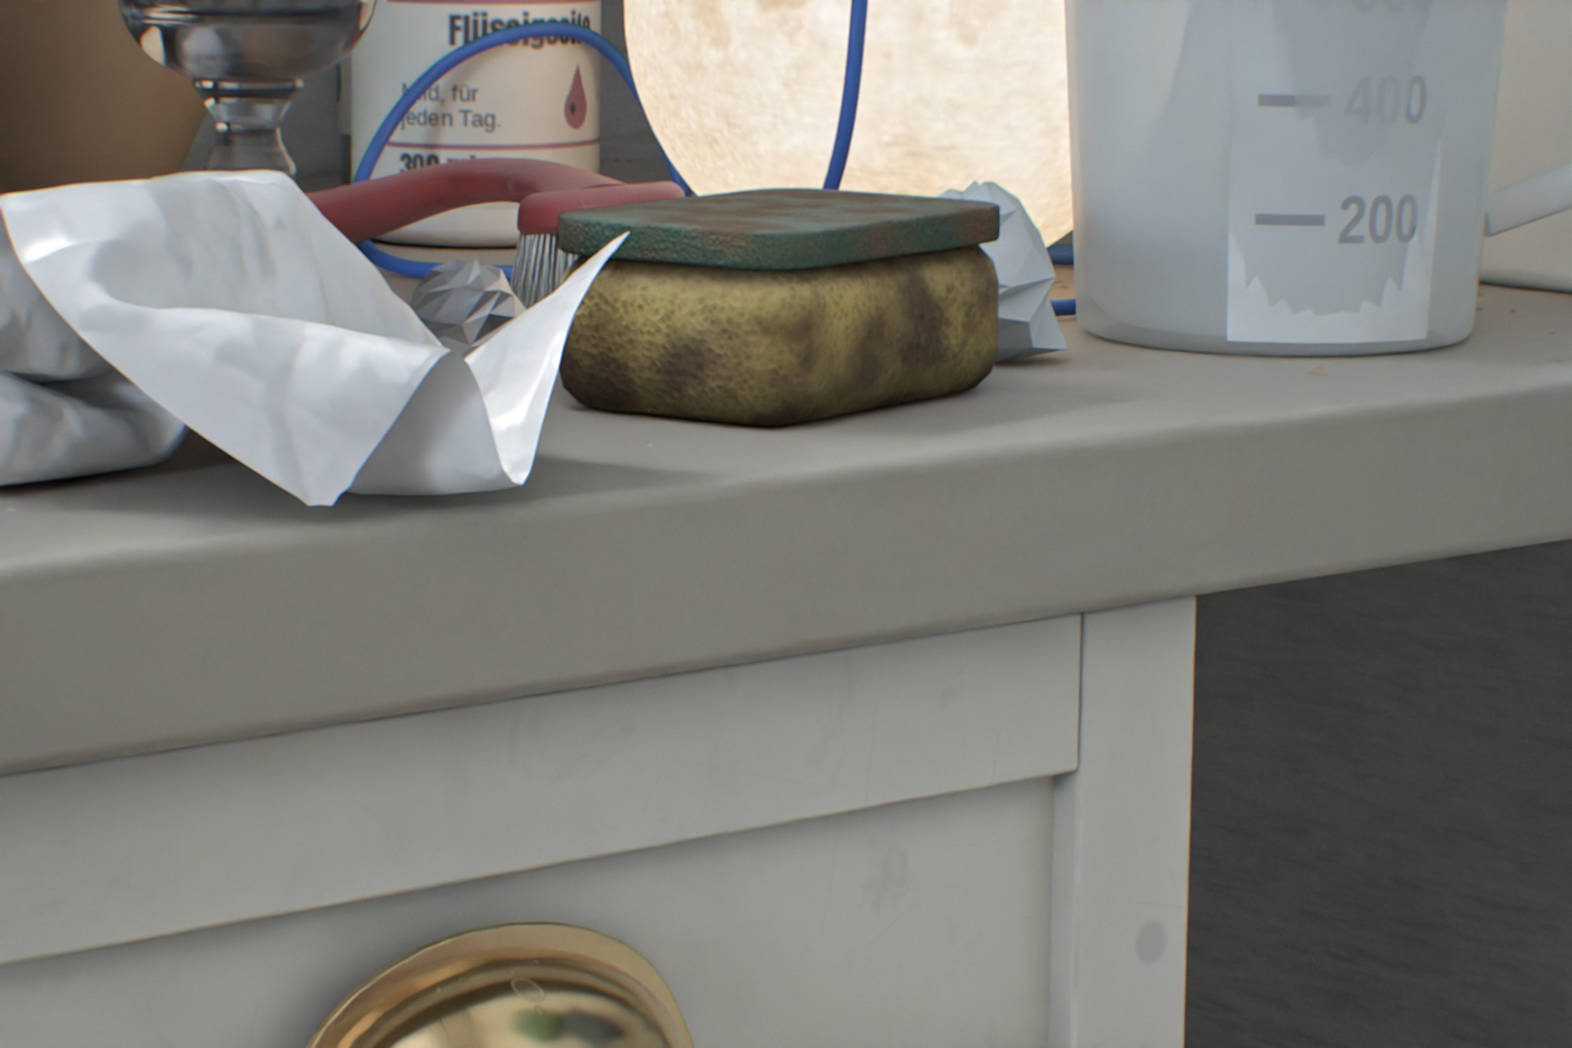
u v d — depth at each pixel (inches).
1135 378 42.47
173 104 52.75
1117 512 39.03
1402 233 43.96
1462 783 65.00
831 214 39.99
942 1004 39.95
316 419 33.45
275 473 33.57
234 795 34.39
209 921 34.40
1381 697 65.98
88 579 32.40
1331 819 66.93
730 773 37.58
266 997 35.22
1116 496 39.00
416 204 47.71
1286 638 67.25
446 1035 35.18
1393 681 65.78
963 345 40.70
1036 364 43.37
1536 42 49.65
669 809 37.21
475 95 52.47
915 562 37.58
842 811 38.47
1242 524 40.06
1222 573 39.97
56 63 51.89
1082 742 40.21
